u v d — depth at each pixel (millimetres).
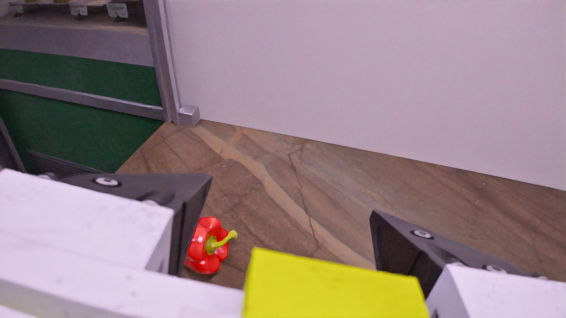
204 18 778
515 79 653
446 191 747
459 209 708
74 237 69
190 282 65
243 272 600
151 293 61
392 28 675
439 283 89
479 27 622
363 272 62
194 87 894
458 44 652
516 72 645
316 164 811
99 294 58
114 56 1121
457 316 78
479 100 700
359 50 720
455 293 81
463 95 705
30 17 1356
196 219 132
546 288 87
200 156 830
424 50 679
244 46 790
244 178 775
